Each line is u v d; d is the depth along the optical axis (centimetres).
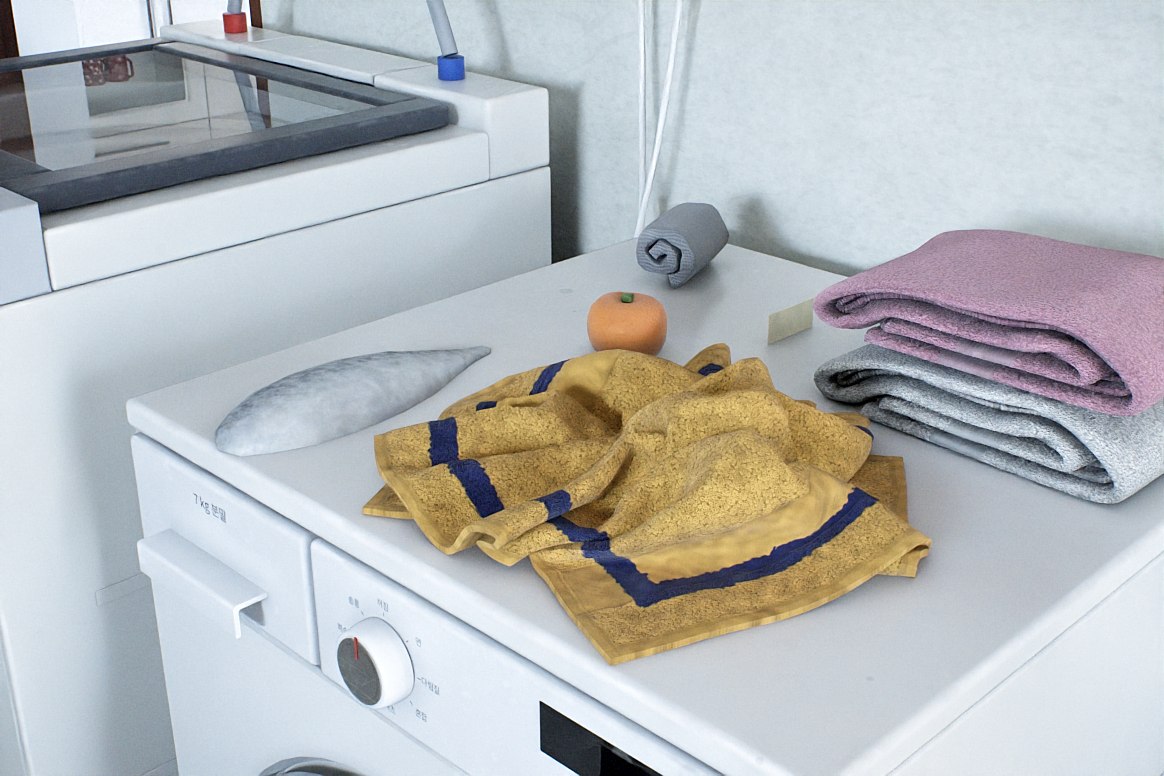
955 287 90.2
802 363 105.9
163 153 121.5
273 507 89.2
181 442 95.6
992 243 98.1
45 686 120.6
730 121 137.7
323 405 94.9
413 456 86.3
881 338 93.5
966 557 80.0
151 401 99.8
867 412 96.3
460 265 141.0
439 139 135.8
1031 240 98.8
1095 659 80.9
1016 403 87.7
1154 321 85.9
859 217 130.2
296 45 164.5
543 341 110.0
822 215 133.1
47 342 112.0
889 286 91.9
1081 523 83.6
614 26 144.9
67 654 121.2
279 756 99.1
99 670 124.0
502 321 114.0
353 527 83.5
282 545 89.3
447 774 83.7
